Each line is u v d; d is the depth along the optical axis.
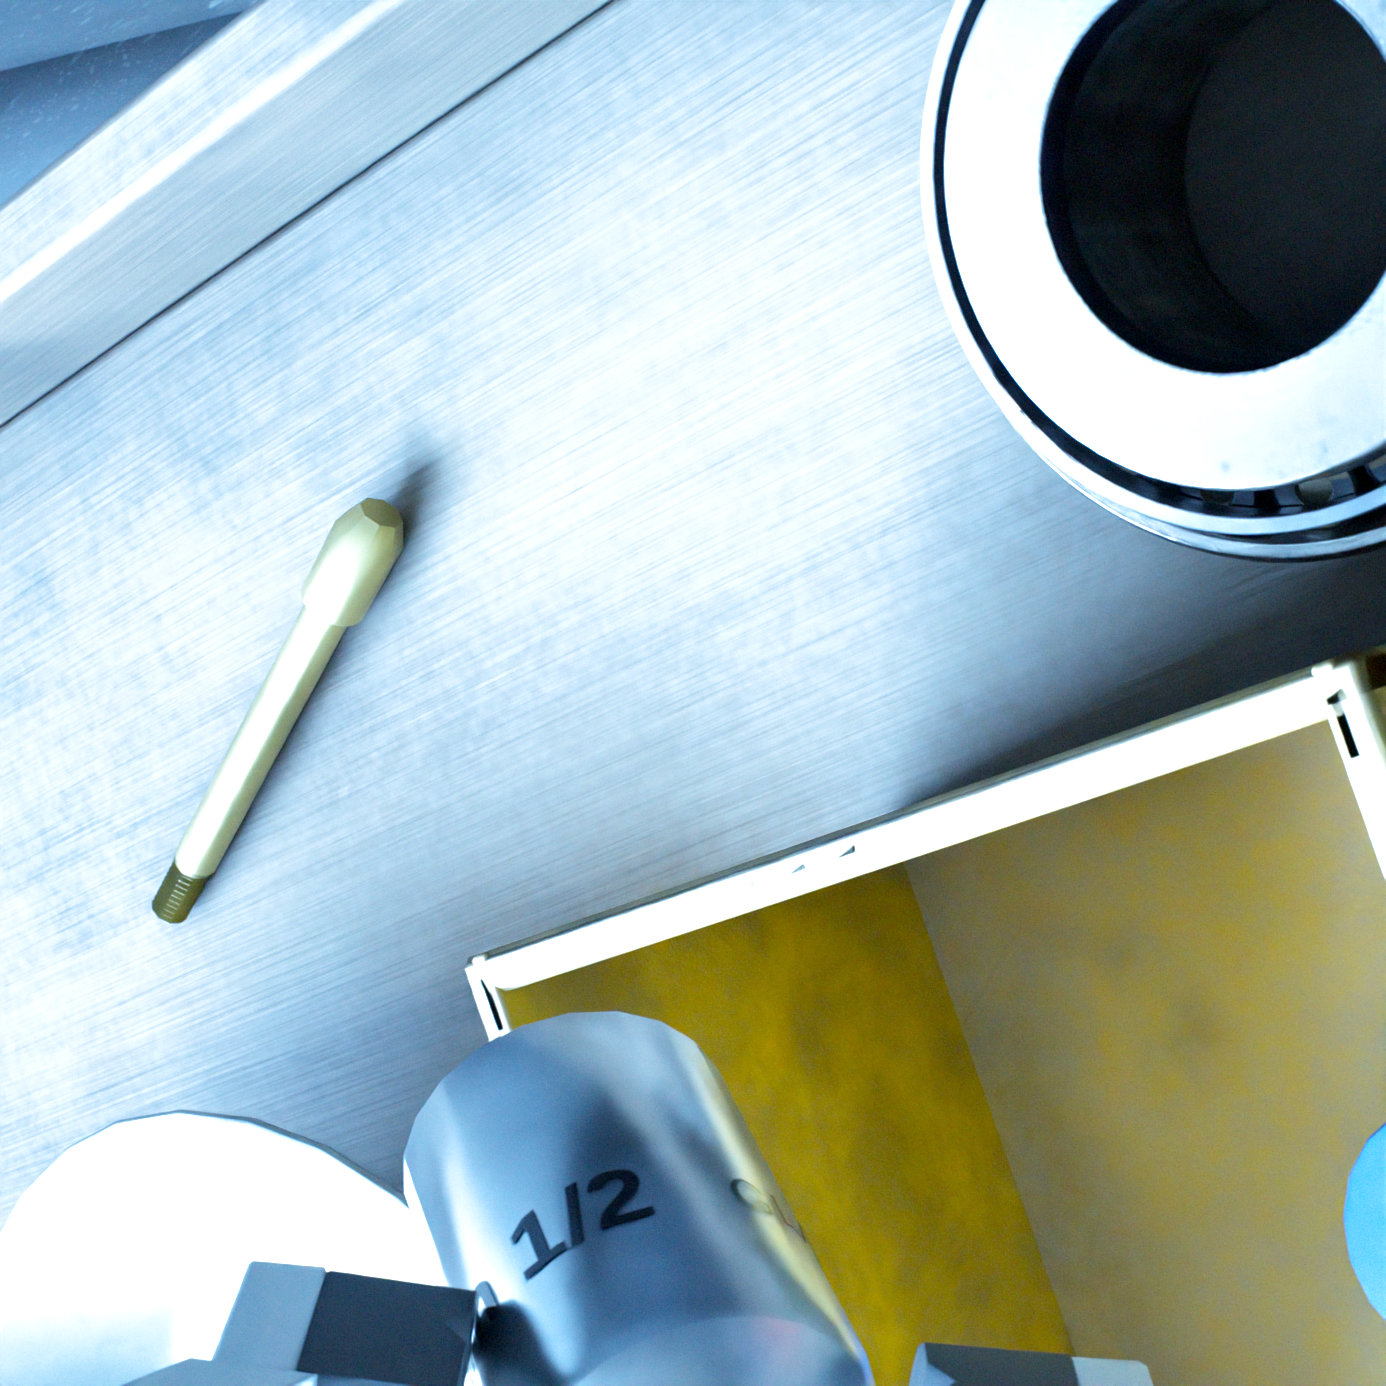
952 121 0.280
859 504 0.333
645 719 0.359
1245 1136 0.312
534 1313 0.172
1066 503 0.316
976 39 0.277
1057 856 0.321
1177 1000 0.315
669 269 0.345
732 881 0.258
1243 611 0.304
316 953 0.405
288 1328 0.164
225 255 0.390
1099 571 0.314
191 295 0.399
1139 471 0.274
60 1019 0.445
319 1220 0.392
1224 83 0.295
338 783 0.396
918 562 0.329
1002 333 0.281
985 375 0.286
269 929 0.410
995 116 0.277
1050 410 0.279
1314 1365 0.311
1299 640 0.300
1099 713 0.317
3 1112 0.459
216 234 0.379
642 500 0.353
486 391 0.366
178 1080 0.429
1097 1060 0.322
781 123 0.331
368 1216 0.384
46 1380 0.411
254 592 0.400
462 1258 0.182
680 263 0.343
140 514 0.412
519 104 0.355
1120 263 0.283
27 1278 0.400
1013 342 0.280
